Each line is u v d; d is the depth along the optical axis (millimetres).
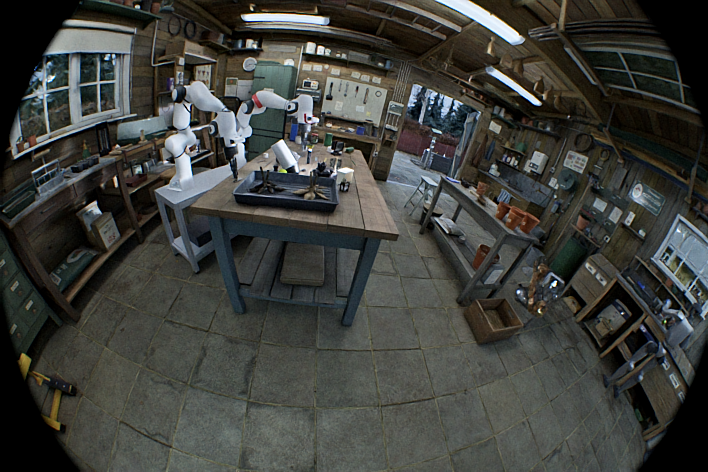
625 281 1080
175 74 1214
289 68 2492
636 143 812
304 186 1023
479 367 1144
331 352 1106
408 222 2796
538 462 500
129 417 376
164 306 970
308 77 2906
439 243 2502
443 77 3005
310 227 771
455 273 2031
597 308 1607
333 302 1143
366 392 938
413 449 688
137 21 576
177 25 1091
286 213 769
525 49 1306
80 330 491
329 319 1302
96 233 792
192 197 1058
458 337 1354
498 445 665
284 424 705
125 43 597
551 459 483
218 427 582
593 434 496
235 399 729
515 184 3416
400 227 2617
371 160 3840
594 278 1553
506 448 639
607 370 991
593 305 1455
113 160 799
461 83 3059
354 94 3145
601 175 1706
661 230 780
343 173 1098
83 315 569
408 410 875
